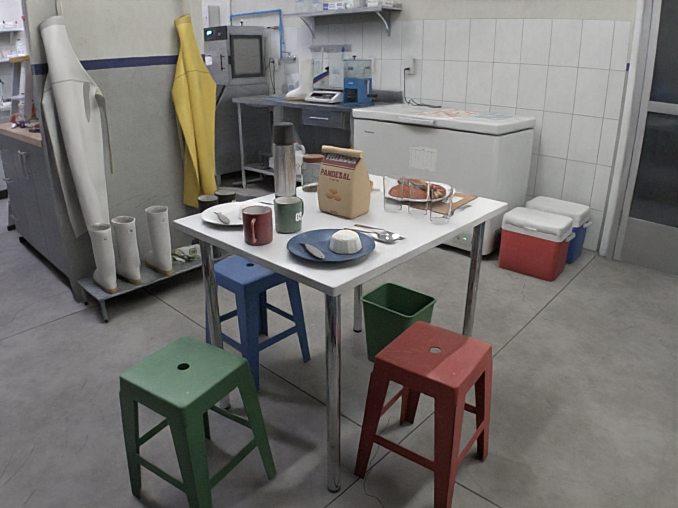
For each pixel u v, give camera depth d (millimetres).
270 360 2103
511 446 1609
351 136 3633
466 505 1389
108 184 2538
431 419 1750
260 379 1978
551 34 2990
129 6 2355
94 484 1443
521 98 3258
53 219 2547
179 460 1210
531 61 3134
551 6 2932
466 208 1641
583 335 2254
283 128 1636
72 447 1587
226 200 2772
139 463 1331
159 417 1752
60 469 1490
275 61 4750
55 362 2053
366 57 4044
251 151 4953
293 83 4715
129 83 2475
